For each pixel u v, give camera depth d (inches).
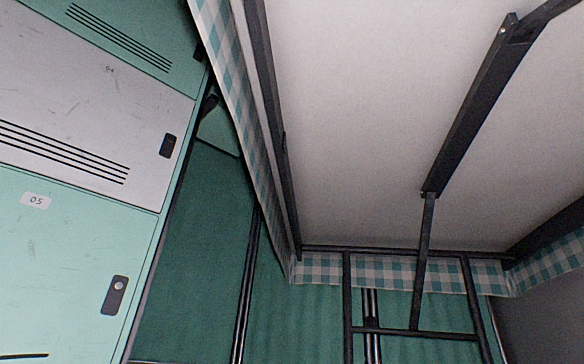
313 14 18.66
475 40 19.38
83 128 23.33
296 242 42.44
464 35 19.16
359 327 39.40
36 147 21.09
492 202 34.57
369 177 32.17
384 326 49.34
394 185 33.09
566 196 32.67
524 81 21.60
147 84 28.03
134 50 28.50
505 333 53.92
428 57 20.51
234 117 20.27
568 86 21.84
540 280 41.65
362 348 47.78
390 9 18.15
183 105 29.59
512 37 18.81
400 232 42.42
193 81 31.41
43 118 21.98
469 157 28.53
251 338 56.17
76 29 25.88
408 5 17.91
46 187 20.60
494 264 49.00
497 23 18.50
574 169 29.04
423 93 22.92
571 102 22.92
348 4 18.06
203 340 54.98
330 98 23.82
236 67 20.72
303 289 56.32
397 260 50.42
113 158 23.85
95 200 22.06
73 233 20.57
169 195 25.66
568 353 41.99
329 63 21.32
